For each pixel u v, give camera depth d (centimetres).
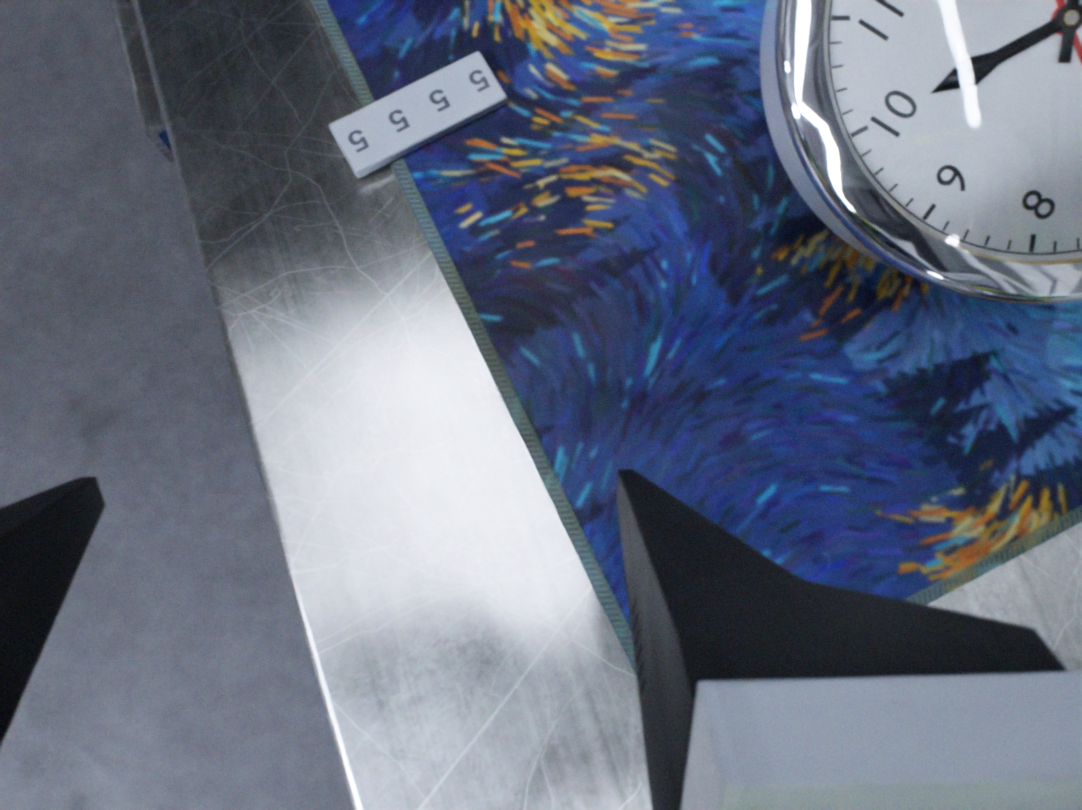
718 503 21.2
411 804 20.0
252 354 21.9
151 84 27.8
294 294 22.2
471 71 22.7
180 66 23.4
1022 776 6.5
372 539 21.1
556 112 23.0
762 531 21.1
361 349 22.0
